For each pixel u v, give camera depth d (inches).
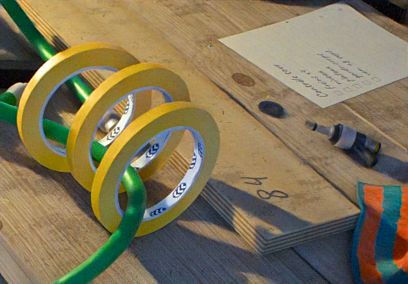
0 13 36.22
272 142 30.95
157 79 26.20
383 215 29.31
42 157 27.95
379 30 40.92
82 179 27.02
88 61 26.29
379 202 29.80
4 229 26.22
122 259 26.09
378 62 38.52
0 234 26.16
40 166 28.87
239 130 31.19
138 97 27.99
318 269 27.31
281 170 29.73
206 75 35.27
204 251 27.01
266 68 36.49
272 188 28.85
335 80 36.66
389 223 29.14
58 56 26.03
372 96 36.18
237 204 27.87
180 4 39.69
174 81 26.70
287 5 41.45
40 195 27.73
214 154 26.64
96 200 24.84
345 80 36.79
